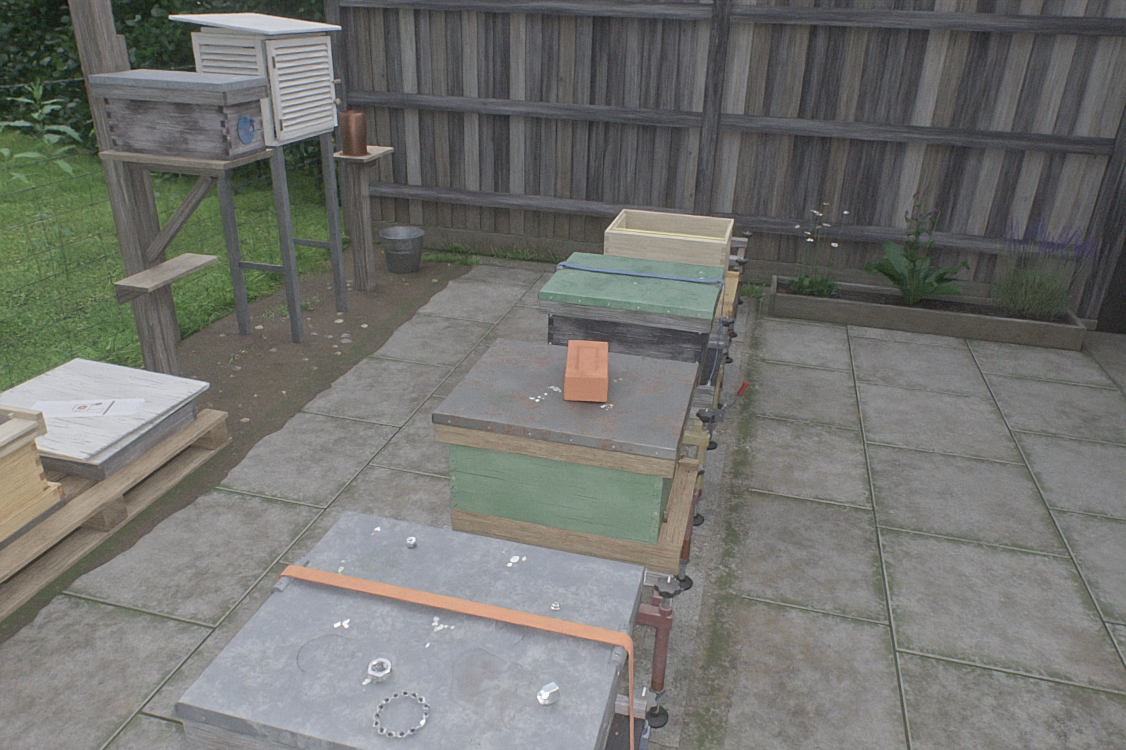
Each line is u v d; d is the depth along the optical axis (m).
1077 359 4.153
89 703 2.007
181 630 2.241
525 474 1.882
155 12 6.521
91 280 4.746
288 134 3.659
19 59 8.357
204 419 3.053
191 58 7.074
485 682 1.133
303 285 4.816
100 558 2.503
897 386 3.804
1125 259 4.334
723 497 2.913
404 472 2.999
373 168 5.446
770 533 2.727
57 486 2.494
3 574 2.234
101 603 2.333
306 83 3.775
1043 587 2.514
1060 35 4.188
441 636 1.212
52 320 4.181
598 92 4.881
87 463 2.640
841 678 2.152
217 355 3.883
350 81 5.245
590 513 1.880
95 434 2.669
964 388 3.801
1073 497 2.983
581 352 2.033
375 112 5.292
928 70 4.401
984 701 2.097
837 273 4.948
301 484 2.910
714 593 2.444
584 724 1.073
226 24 3.409
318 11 5.822
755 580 2.505
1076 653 2.261
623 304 2.552
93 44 3.015
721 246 3.298
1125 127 4.187
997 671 2.198
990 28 4.206
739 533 2.718
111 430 2.696
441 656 1.174
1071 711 2.076
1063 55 4.216
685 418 1.878
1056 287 4.325
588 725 1.071
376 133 5.348
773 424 3.423
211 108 2.927
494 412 1.855
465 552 1.394
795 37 4.497
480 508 1.956
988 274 4.740
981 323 4.315
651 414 1.869
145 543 2.579
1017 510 2.894
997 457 3.230
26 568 2.453
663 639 1.886
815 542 2.689
